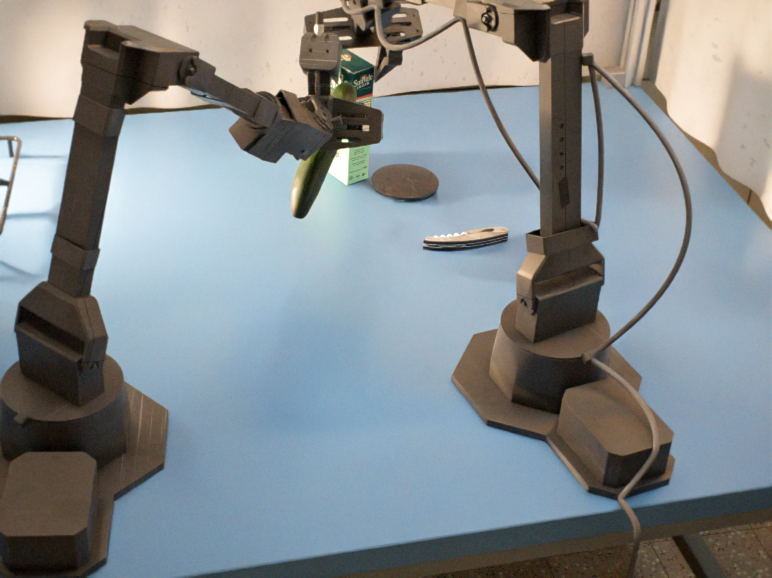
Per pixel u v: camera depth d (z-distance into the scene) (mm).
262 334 1597
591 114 2116
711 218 1874
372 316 1639
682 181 1364
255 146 1487
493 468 1426
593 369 1477
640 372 1577
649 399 1536
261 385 1519
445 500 1382
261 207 1833
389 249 1764
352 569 1333
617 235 1824
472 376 1538
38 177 1866
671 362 1596
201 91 1300
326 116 1589
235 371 1537
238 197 1851
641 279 1739
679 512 1413
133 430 1430
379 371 1551
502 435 1471
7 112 2009
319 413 1484
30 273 1675
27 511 1261
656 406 1527
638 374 1558
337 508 1364
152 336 1582
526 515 1370
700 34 2007
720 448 1473
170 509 1350
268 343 1584
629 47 2165
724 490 1417
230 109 1448
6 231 1750
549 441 1457
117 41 1261
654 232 1835
